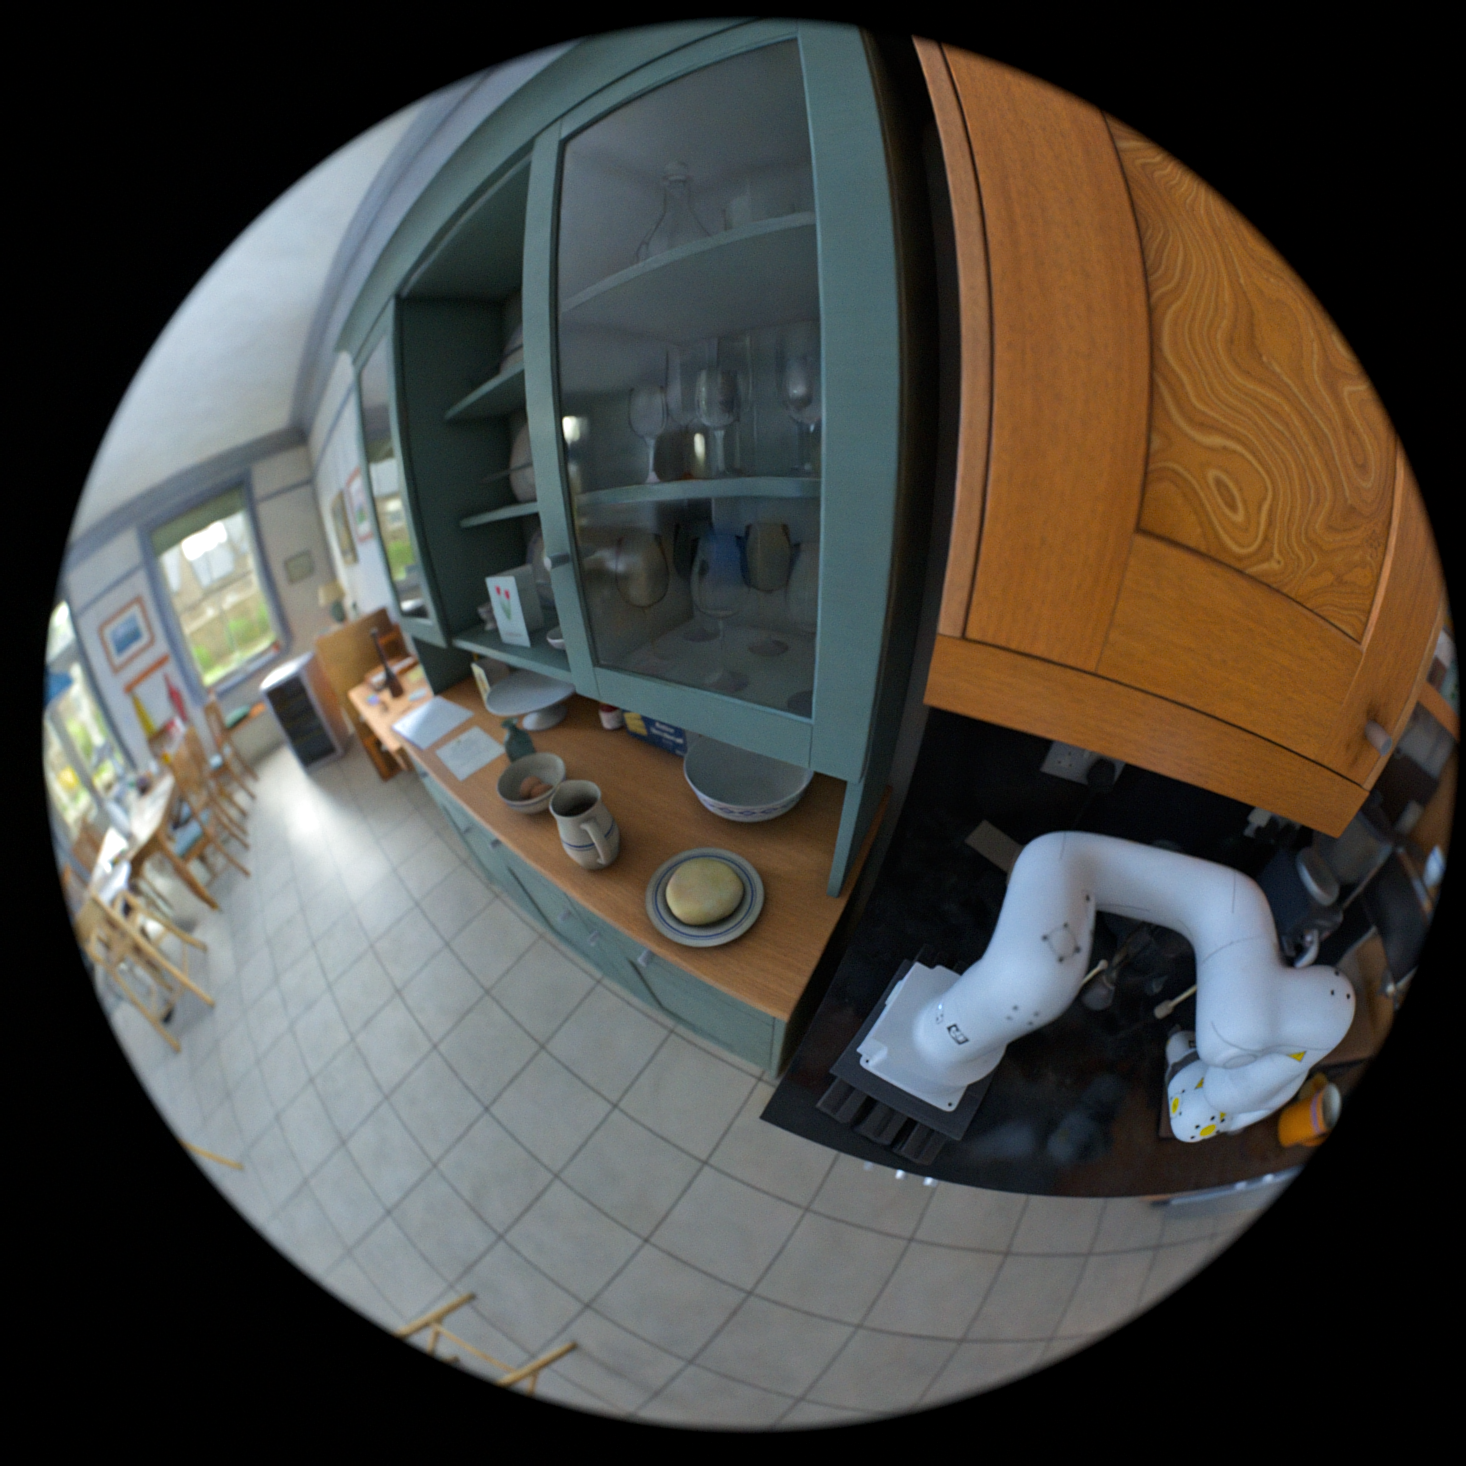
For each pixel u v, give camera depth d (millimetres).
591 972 1285
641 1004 1196
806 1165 732
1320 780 124
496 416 730
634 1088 939
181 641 1353
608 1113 857
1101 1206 336
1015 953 212
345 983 993
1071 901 220
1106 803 559
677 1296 347
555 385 346
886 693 436
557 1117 815
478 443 725
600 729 1004
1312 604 100
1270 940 110
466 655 1277
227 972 701
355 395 568
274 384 907
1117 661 226
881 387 229
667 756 910
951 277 296
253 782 1986
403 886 1488
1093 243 73
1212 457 117
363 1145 474
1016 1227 405
